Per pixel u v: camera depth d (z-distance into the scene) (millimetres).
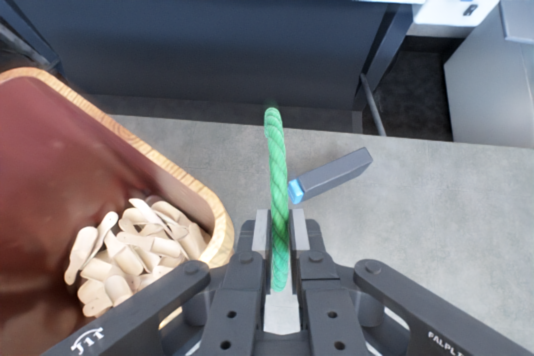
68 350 73
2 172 296
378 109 1416
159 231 500
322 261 103
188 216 530
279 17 858
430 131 1381
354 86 1065
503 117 1020
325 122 1095
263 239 119
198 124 595
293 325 485
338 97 1089
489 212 541
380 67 1021
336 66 1011
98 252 483
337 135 588
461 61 1280
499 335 73
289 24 877
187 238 492
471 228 532
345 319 73
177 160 572
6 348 296
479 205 545
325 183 483
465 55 1256
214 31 919
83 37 977
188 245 488
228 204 546
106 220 458
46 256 412
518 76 972
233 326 72
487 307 493
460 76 1279
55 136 321
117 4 858
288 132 590
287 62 1012
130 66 1072
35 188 337
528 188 555
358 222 536
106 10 879
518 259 516
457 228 532
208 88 1099
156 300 88
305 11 835
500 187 556
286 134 588
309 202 547
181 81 1091
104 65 1075
